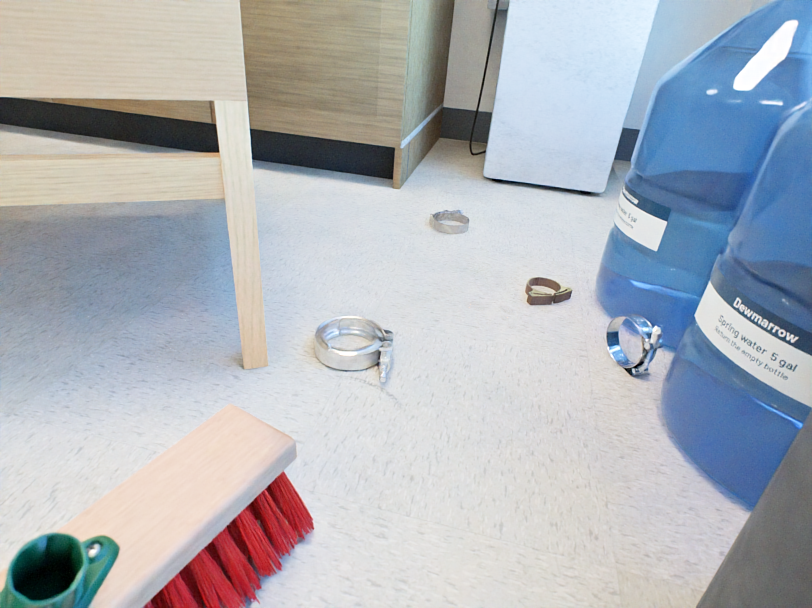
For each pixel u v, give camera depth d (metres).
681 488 0.510
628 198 0.721
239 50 0.446
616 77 1.148
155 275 0.803
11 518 0.433
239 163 0.495
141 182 0.482
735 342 0.467
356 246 0.947
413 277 0.857
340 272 0.854
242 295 0.568
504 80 1.205
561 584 0.416
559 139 1.240
